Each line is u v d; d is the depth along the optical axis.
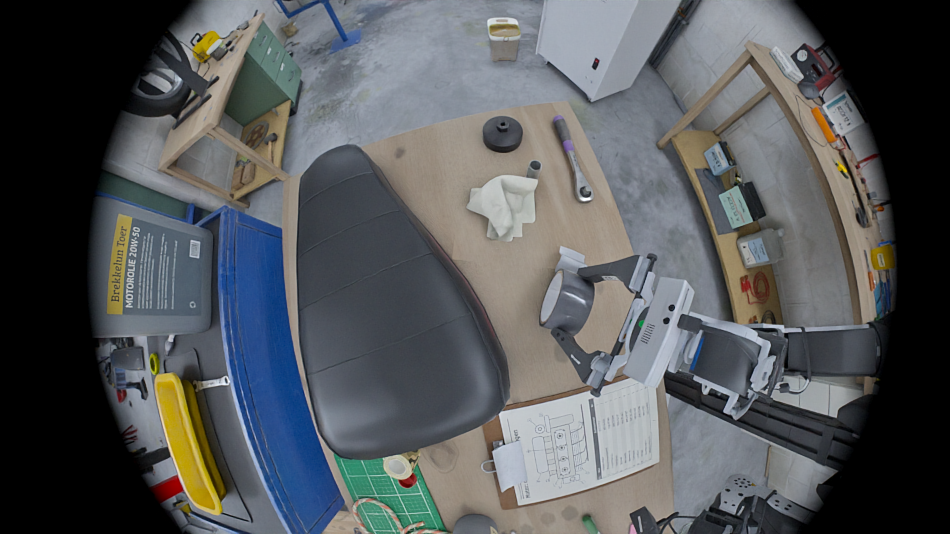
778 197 0.933
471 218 0.405
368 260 0.307
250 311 0.321
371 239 0.311
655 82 1.471
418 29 1.563
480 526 0.294
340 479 0.333
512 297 0.385
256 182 1.171
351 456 0.254
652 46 0.985
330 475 0.360
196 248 0.248
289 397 0.351
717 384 0.134
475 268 0.392
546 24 1.149
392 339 0.289
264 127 1.244
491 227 0.389
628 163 1.339
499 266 0.393
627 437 0.343
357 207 0.312
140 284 0.147
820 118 0.397
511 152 0.424
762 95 0.766
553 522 0.321
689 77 1.243
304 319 0.296
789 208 0.875
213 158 1.007
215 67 0.706
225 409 0.245
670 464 0.334
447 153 0.424
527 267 0.392
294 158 1.365
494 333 0.351
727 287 1.120
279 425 0.302
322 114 1.421
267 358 0.332
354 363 0.279
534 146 0.426
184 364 0.253
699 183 1.155
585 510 0.324
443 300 0.307
